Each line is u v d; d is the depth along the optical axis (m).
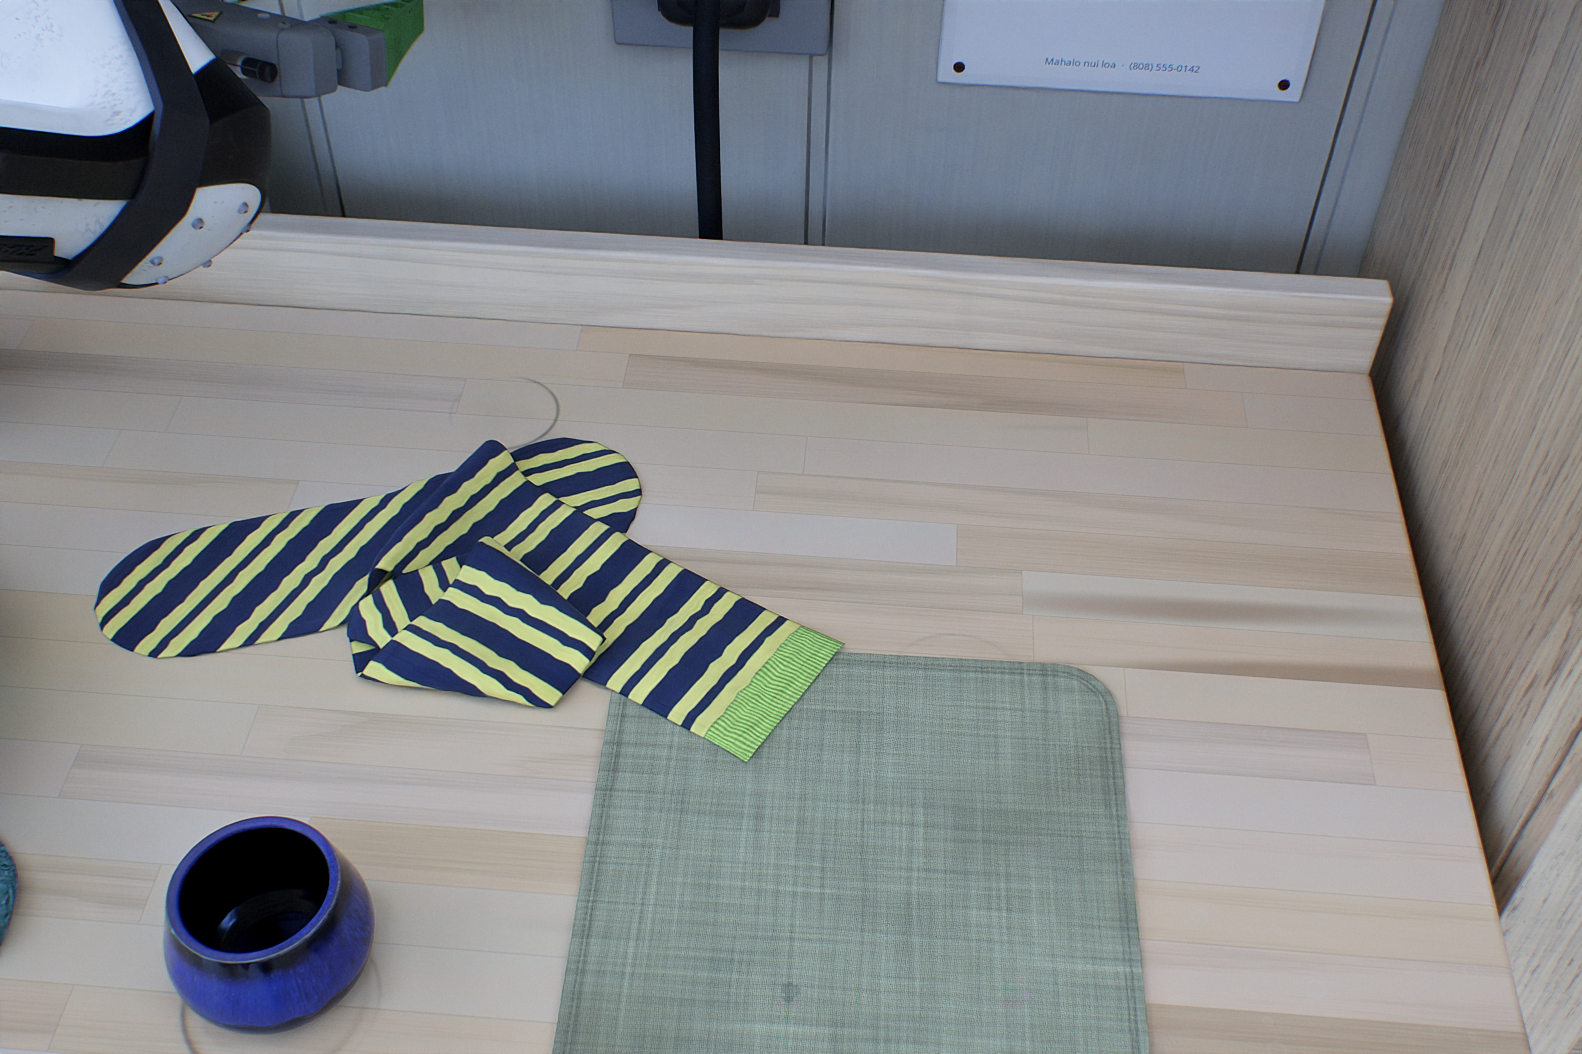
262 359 0.951
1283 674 0.805
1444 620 0.855
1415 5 0.927
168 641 0.807
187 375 0.941
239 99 0.631
